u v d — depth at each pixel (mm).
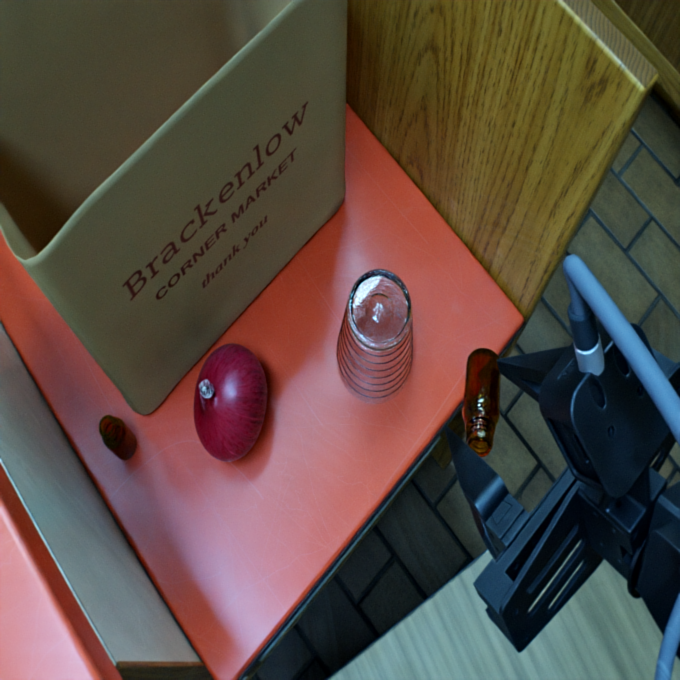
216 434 625
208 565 650
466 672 756
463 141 642
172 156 469
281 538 658
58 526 448
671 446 387
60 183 661
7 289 724
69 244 435
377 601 1239
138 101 681
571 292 256
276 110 538
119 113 670
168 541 656
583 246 1435
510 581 349
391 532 1272
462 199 703
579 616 772
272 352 708
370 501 668
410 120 702
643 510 313
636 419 286
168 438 683
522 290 701
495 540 374
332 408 693
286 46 497
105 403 692
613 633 767
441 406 695
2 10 498
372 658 759
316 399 695
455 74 595
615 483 284
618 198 1468
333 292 727
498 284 737
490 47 536
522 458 1312
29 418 570
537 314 1392
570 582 372
